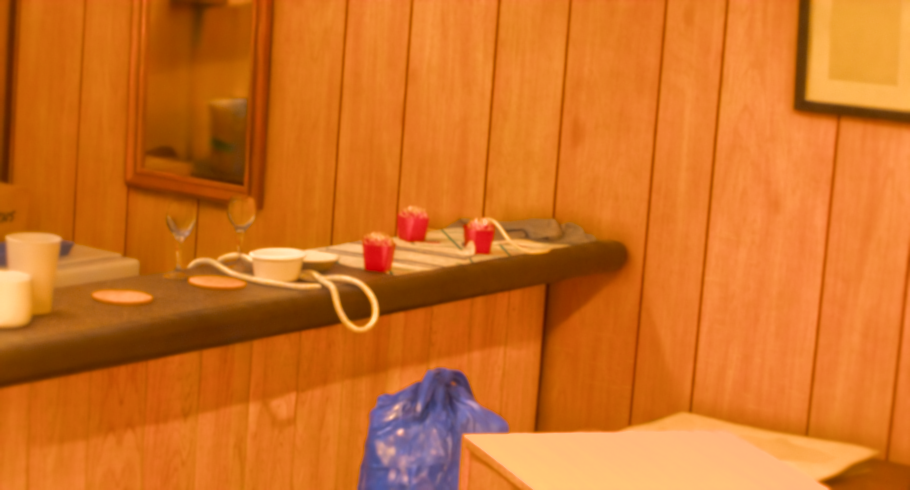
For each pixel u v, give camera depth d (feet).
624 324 15.430
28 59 18.541
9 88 18.640
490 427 12.279
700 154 14.965
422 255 14.247
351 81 16.602
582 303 15.612
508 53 15.778
